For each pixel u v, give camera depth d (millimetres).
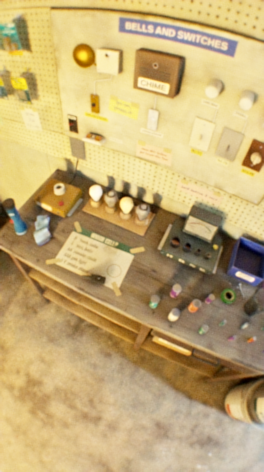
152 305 921
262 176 803
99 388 1517
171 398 1498
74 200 1181
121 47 668
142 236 1128
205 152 845
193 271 1044
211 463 1244
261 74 557
